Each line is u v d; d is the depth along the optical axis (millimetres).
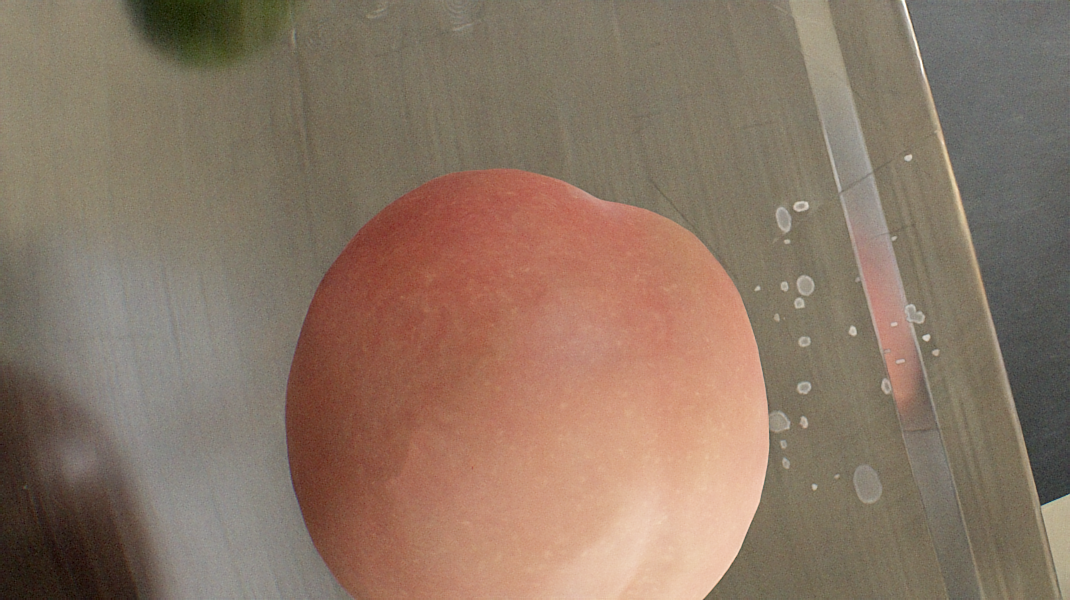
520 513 118
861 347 221
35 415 144
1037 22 1351
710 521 138
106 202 159
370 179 185
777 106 222
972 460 221
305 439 123
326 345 124
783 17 226
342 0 187
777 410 211
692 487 134
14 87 150
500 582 119
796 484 210
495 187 140
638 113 210
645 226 151
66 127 156
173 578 153
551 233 136
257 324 171
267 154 176
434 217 134
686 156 212
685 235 154
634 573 132
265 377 170
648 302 138
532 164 199
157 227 164
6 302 145
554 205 141
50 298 150
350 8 187
